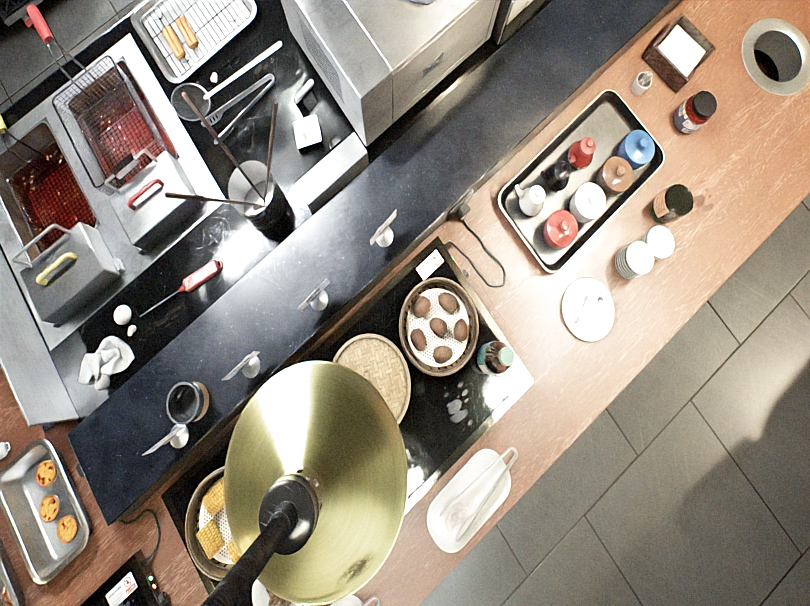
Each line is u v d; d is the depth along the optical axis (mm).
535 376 1461
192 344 1382
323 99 1597
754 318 2308
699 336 2297
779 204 1549
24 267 1504
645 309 1493
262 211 1376
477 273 1520
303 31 1414
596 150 1594
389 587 1359
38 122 1599
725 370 2265
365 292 1482
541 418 1438
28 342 1395
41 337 1464
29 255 1519
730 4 1691
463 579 2116
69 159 1570
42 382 1356
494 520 1387
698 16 1684
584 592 2098
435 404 1409
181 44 1625
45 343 1460
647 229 1542
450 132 1492
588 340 1464
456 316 1443
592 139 1498
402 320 1438
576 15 1561
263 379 1359
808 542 2118
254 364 1360
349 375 846
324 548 726
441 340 1430
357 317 1462
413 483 1369
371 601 1353
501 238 1545
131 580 1334
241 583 404
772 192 1557
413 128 1496
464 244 1544
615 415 2235
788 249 2369
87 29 2681
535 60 1533
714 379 2258
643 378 2265
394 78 1298
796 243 2374
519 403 1447
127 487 1311
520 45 1544
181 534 1354
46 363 1416
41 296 1387
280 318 1391
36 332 1453
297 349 1373
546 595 2099
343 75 1267
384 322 1457
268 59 1629
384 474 776
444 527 1380
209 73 1624
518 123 1493
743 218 1543
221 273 1491
